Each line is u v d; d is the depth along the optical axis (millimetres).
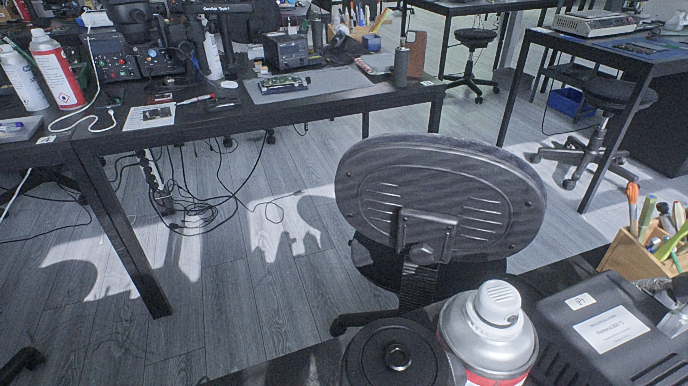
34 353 1142
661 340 334
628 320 351
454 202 598
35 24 1958
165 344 1248
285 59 1309
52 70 990
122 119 999
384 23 5471
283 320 1320
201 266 1539
